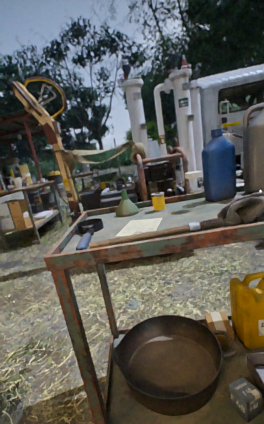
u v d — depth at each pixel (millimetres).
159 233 552
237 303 889
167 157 2091
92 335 1441
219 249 2298
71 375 1189
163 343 994
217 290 1662
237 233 479
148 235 552
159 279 1940
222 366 851
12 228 3531
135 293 1808
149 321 1018
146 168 2210
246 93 7110
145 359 932
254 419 684
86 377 600
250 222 533
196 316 1444
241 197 553
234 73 6045
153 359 925
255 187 773
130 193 2292
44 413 1032
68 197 2405
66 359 1294
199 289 1712
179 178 5402
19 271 2638
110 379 878
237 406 698
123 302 1720
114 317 1046
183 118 3535
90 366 593
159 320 1024
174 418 717
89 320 1586
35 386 1163
